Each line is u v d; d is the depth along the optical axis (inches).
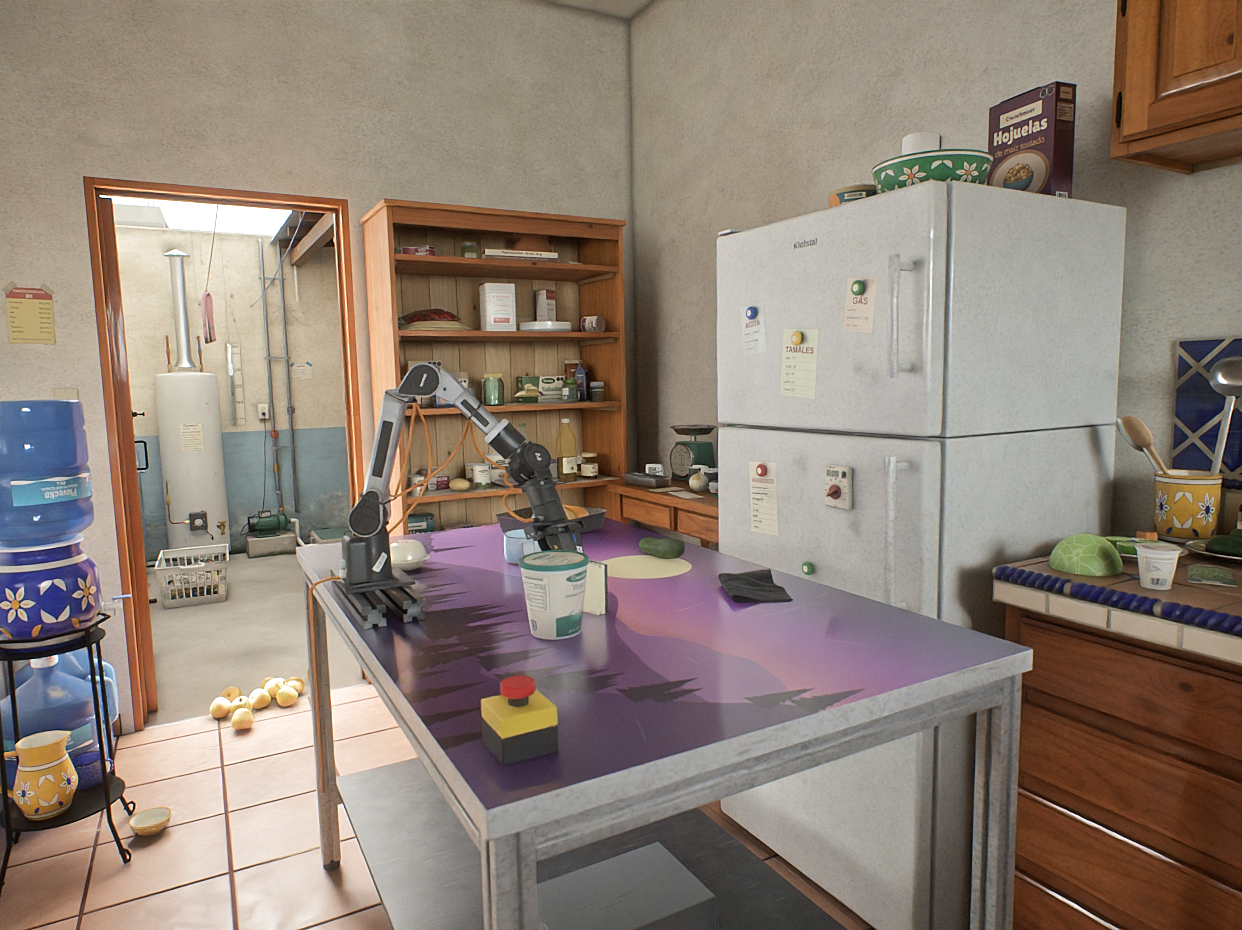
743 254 79.87
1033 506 69.84
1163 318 72.83
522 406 127.11
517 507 144.64
